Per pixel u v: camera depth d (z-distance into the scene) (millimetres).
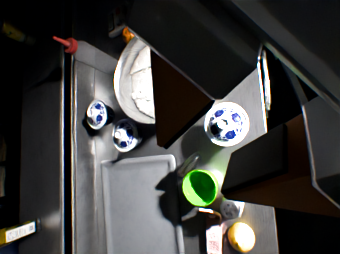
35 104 735
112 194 629
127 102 531
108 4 712
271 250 414
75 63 648
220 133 408
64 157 636
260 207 430
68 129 635
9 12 3212
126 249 589
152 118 508
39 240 667
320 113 51
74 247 596
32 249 685
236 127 394
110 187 635
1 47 3278
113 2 700
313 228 1086
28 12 810
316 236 1077
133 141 531
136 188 584
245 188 59
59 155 640
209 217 468
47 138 681
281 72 1212
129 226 588
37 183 695
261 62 1272
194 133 516
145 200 566
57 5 706
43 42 736
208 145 496
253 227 434
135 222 578
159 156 548
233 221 455
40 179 687
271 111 1226
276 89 1220
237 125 394
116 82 523
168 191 532
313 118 52
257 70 451
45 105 701
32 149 725
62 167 633
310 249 1087
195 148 512
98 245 660
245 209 444
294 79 1058
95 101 618
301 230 1112
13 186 2003
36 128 721
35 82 746
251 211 438
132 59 541
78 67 656
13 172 2004
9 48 3125
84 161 644
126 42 609
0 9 3405
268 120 1231
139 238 568
